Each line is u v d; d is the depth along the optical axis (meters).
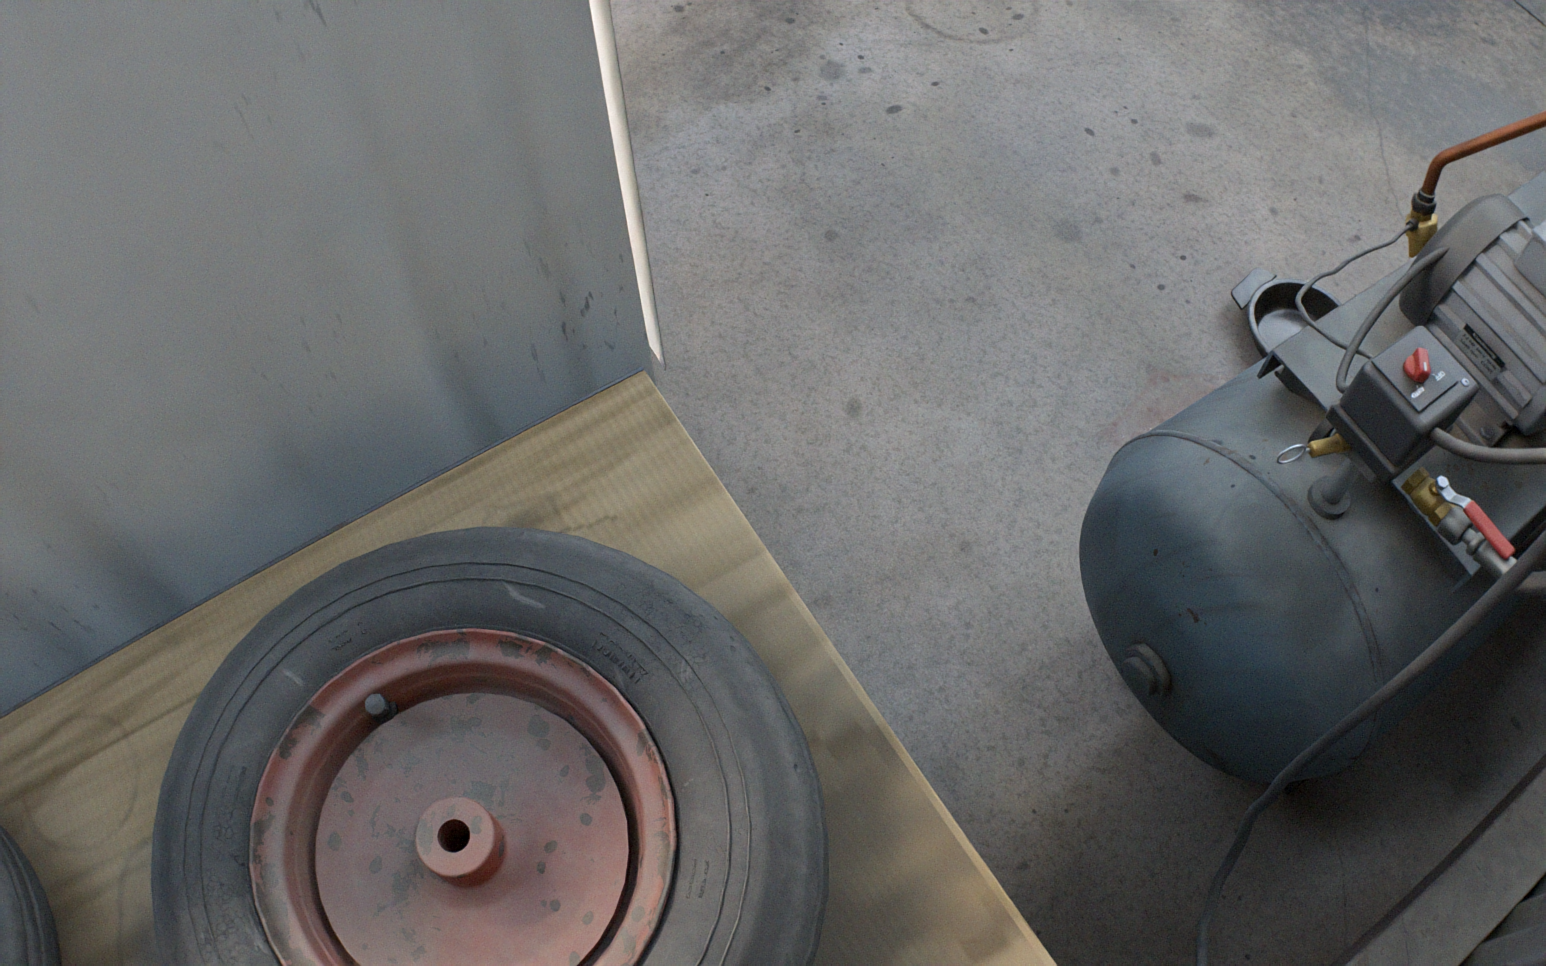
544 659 0.622
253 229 0.613
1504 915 1.121
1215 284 1.972
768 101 2.204
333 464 0.819
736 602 0.725
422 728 0.630
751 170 2.109
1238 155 2.138
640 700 0.604
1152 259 1.999
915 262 1.994
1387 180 2.115
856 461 1.796
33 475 0.656
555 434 0.788
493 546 0.648
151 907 0.621
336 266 0.662
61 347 0.579
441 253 0.719
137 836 0.643
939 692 1.608
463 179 0.671
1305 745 1.109
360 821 0.605
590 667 0.612
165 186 0.560
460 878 0.561
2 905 0.554
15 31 0.440
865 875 0.639
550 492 0.765
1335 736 0.852
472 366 0.826
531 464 0.776
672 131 2.165
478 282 0.751
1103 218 2.048
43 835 0.640
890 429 1.824
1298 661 1.063
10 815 0.645
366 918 0.577
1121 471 1.253
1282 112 2.206
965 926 0.623
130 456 0.669
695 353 1.901
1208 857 1.477
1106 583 1.262
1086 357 1.892
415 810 0.607
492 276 0.750
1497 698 1.573
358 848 0.597
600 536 0.749
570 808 0.610
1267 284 1.903
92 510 0.710
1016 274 1.981
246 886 0.551
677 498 0.762
